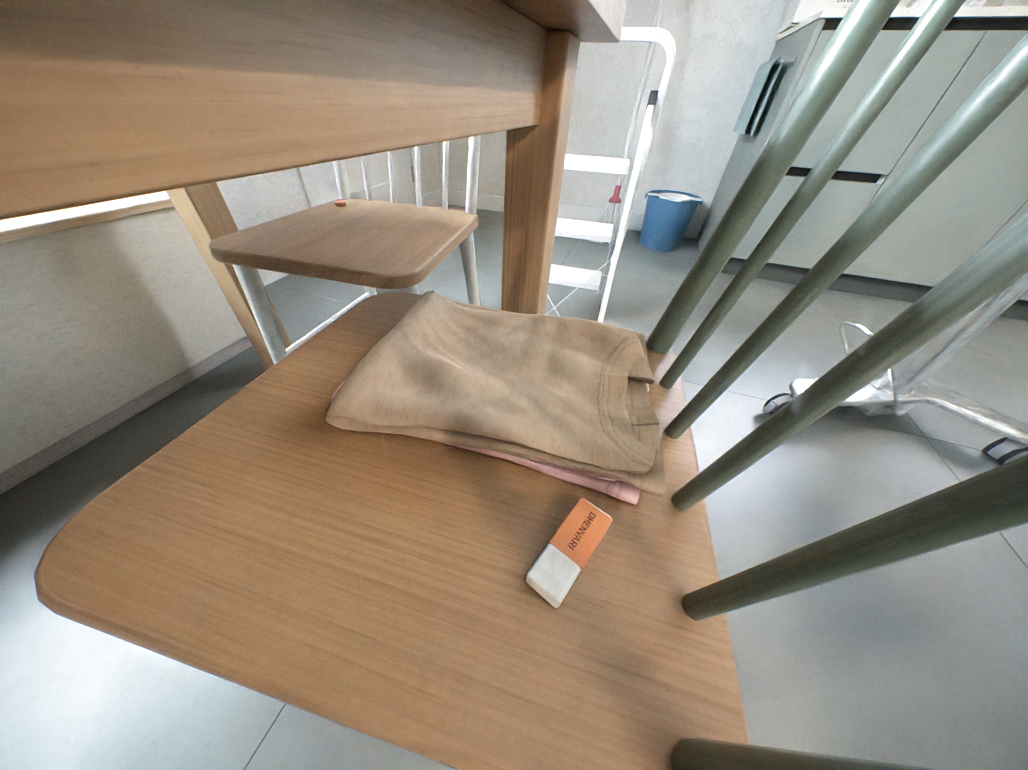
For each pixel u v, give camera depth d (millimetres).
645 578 194
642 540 210
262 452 250
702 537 213
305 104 133
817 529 700
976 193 1250
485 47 246
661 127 1910
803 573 126
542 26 340
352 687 154
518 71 310
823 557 120
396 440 263
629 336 337
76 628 529
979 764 454
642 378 303
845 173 1368
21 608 546
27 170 77
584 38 396
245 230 622
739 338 1264
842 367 143
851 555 112
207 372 1003
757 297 1542
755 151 1447
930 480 805
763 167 256
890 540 103
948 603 603
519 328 351
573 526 201
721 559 646
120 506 214
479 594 184
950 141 137
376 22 154
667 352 370
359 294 1418
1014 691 513
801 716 483
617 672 161
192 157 104
